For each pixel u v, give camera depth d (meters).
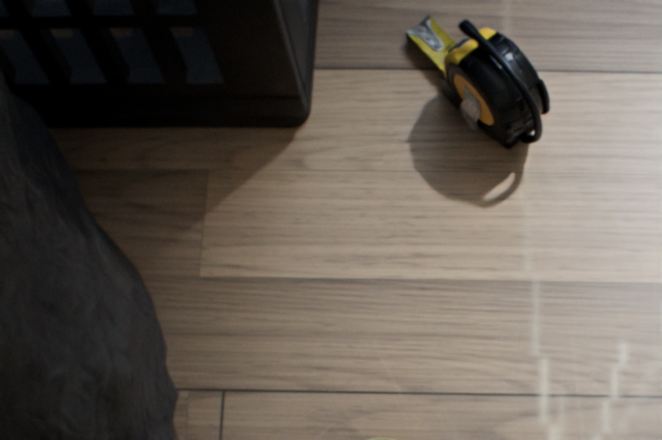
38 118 0.649
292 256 0.866
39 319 0.573
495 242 0.869
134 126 0.887
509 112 0.833
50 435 0.571
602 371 0.845
